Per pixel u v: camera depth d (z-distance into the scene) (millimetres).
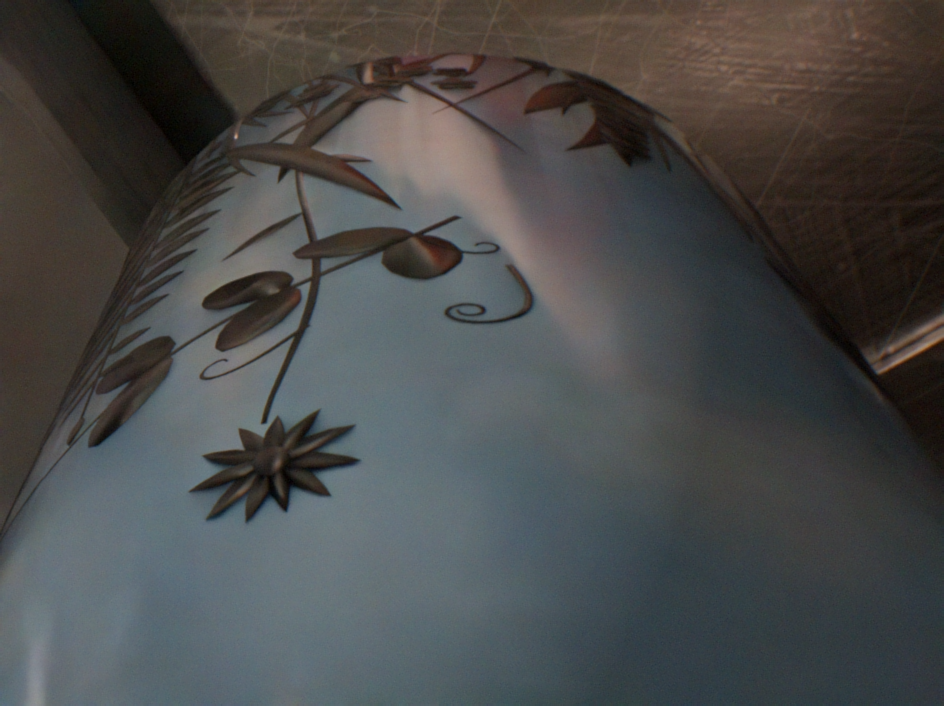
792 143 479
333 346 116
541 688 82
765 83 471
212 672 91
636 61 468
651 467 96
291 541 97
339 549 95
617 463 96
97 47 1264
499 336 112
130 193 753
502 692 82
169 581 100
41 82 703
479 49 467
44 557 114
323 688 86
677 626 86
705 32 464
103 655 99
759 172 483
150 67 1338
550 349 109
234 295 137
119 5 1314
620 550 90
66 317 447
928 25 462
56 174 445
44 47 827
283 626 91
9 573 118
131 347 146
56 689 101
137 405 126
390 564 92
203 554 100
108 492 113
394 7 462
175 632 96
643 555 90
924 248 494
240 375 118
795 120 476
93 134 771
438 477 97
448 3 461
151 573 102
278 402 110
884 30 463
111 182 706
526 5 461
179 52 1332
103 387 141
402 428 102
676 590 88
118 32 1325
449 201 143
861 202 487
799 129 477
